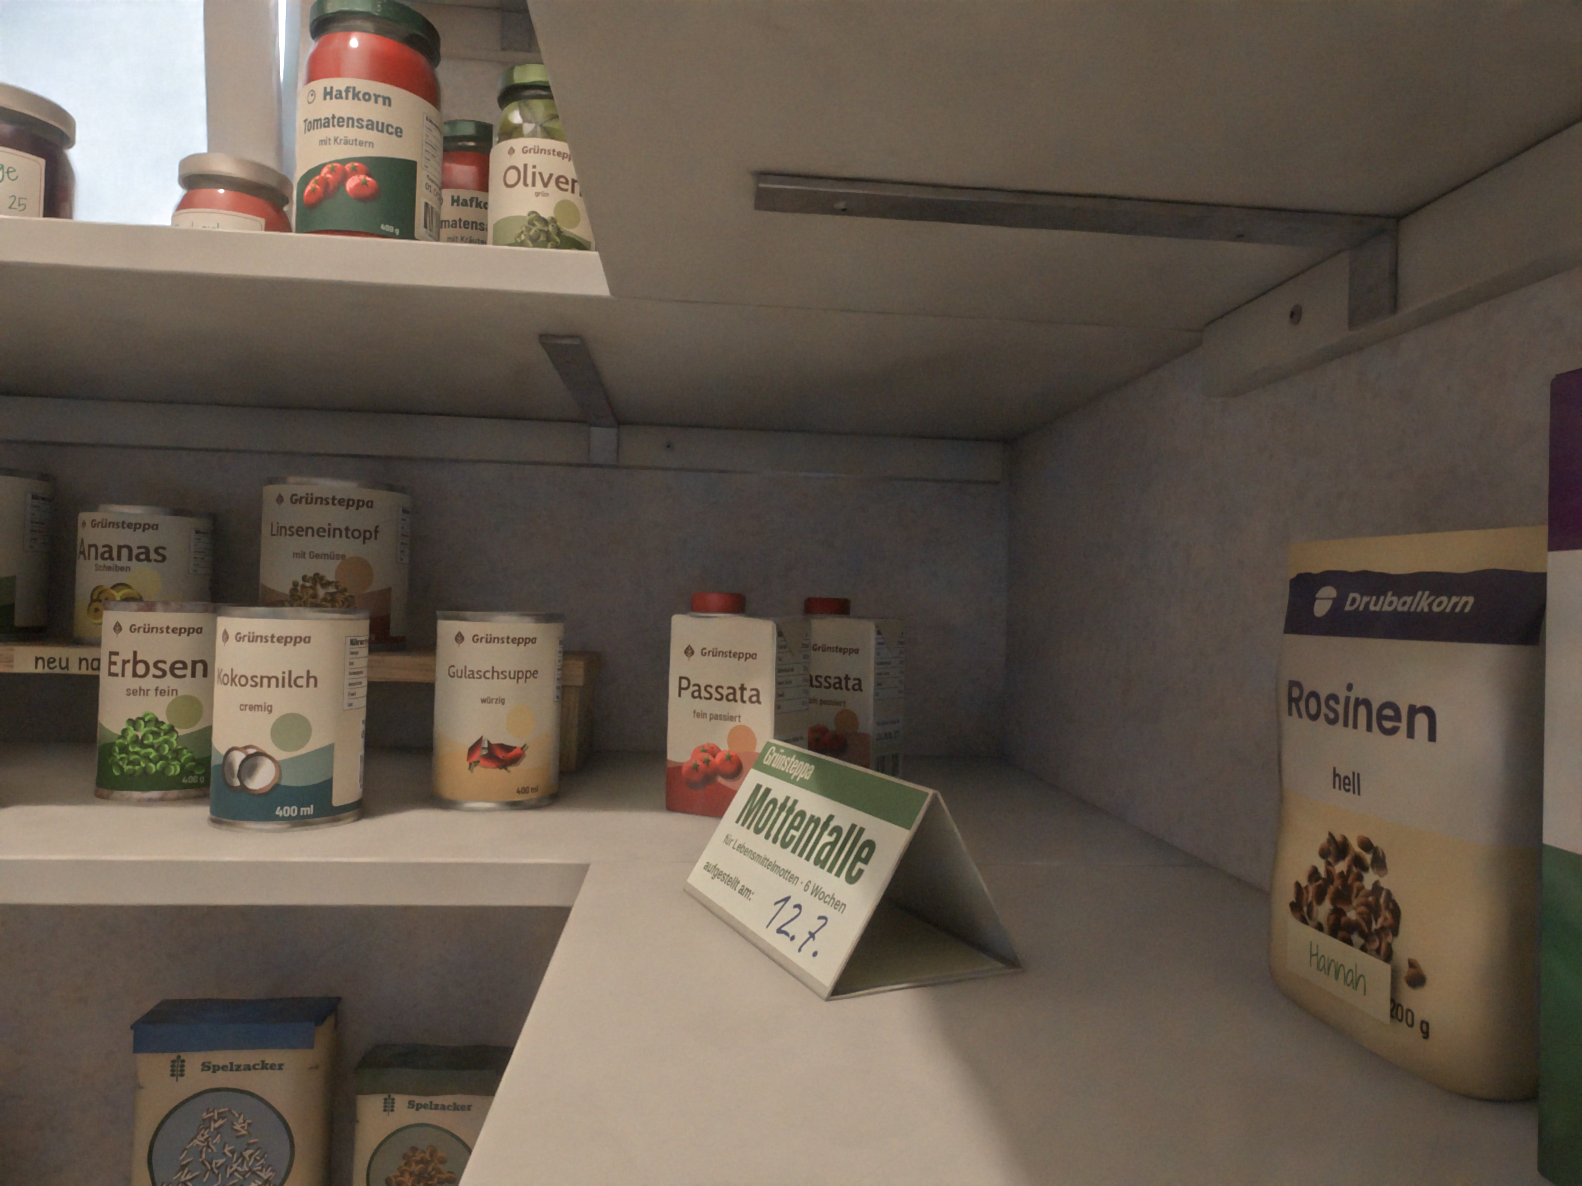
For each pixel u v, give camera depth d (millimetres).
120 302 514
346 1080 810
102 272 466
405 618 760
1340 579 325
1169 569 569
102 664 588
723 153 323
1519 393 329
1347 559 323
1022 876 471
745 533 847
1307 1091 264
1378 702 290
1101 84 274
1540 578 263
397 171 544
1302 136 300
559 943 362
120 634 580
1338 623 319
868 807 355
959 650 862
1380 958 288
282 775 513
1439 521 362
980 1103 253
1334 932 308
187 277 469
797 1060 273
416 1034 816
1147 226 361
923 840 362
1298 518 448
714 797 575
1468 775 264
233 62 877
